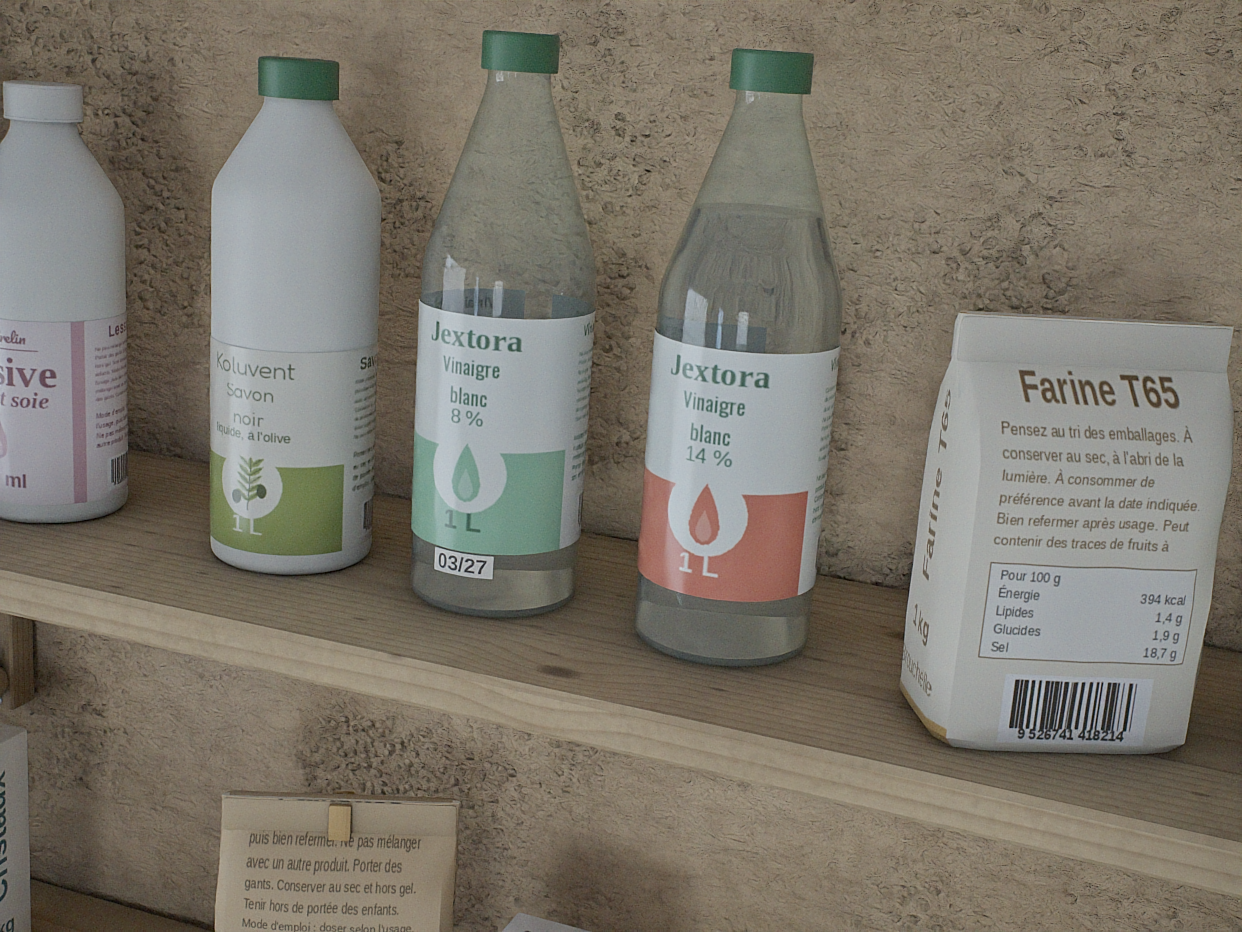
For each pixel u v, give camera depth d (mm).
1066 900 864
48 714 1097
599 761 949
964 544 640
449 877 884
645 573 740
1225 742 689
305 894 869
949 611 650
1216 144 769
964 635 647
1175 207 781
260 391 781
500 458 745
